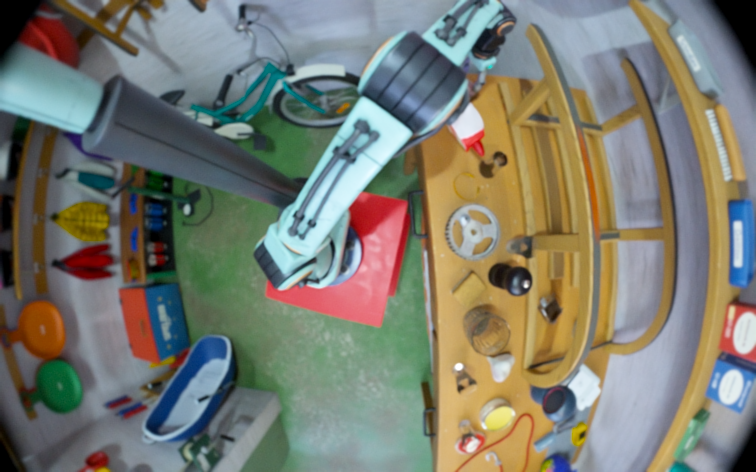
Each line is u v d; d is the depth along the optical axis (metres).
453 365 0.521
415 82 0.133
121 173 1.134
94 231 0.879
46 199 0.522
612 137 0.440
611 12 0.240
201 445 0.653
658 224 0.334
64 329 0.547
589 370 0.455
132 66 0.593
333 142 0.181
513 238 0.506
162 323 1.187
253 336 1.393
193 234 1.412
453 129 0.425
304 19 0.733
